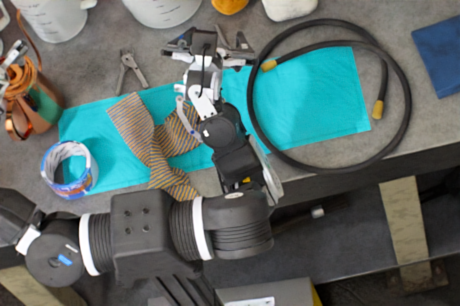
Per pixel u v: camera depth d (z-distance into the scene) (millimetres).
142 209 2026
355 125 2391
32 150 2514
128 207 2038
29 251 2062
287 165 2387
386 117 2386
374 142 2370
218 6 2501
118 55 2565
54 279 2079
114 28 2594
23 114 2454
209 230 2078
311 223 3063
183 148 2436
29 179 2488
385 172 2411
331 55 2464
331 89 2433
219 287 3043
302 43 2489
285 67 2474
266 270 3037
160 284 2212
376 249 3002
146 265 2053
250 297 2748
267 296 2741
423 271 3044
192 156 2435
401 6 2479
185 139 2433
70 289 2963
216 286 3046
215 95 2199
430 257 2966
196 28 2378
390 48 2445
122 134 2481
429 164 2411
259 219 2020
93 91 2541
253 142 2231
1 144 2535
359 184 2442
